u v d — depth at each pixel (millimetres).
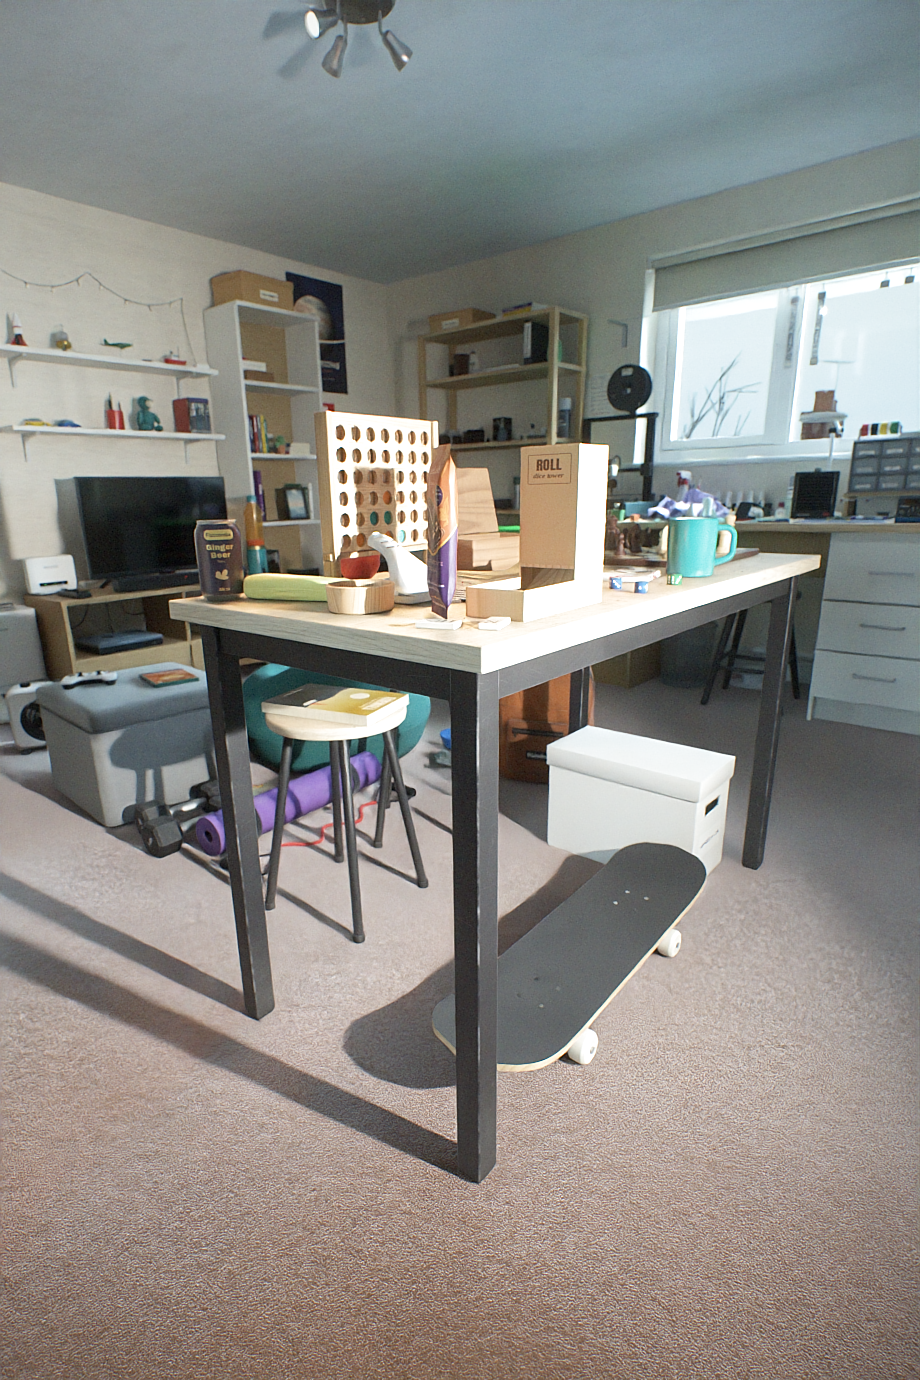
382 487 1169
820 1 1953
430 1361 784
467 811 825
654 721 2915
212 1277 873
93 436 3345
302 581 1042
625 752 1777
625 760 1725
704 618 1236
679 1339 798
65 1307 844
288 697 1565
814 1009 1296
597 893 1511
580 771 1790
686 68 2252
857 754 2511
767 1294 841
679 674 3579
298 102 2395
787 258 3124
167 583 3266
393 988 1375
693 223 3289
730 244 3220
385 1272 874
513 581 962
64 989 1394
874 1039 1222
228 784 1166
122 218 3308
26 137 2584
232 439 3738
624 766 1704
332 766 1721
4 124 2492
